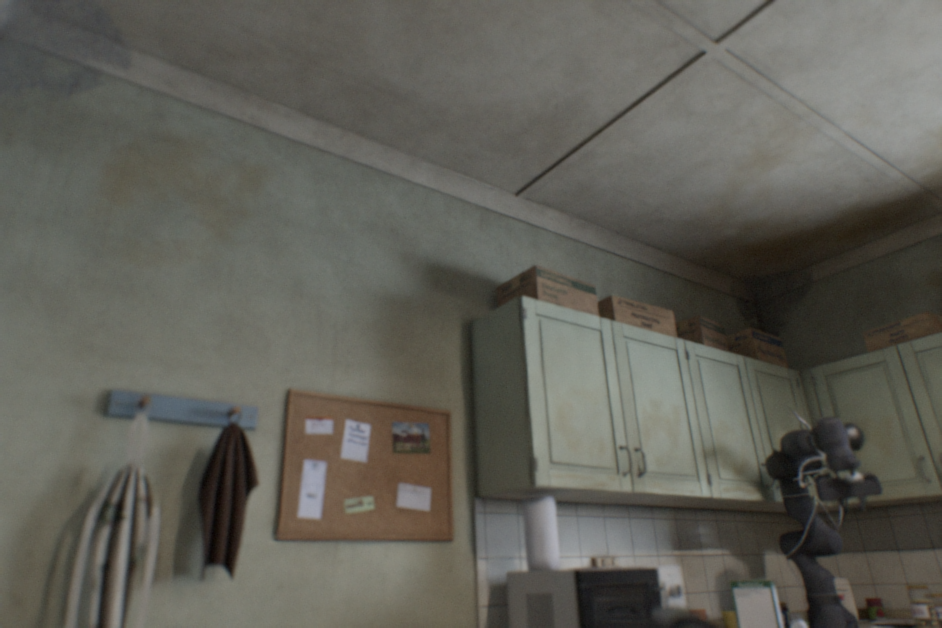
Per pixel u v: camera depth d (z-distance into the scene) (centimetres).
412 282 242.3
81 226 180.3
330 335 214.2
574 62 211.4
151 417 172.3
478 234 272.1
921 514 297.4
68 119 188.5
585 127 242.4
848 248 342.0
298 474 190.8
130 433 164.0
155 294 185.6
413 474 213.2
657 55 209.6
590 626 179.3
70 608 144.1
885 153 263.6
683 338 305.4
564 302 246.7
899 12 196.2
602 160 262.2
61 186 180.9
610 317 265.4
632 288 323.2
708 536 290.0
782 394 310.0
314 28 195.2
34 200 175.5
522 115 235.0
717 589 281.2
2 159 174.4
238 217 209.6
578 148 253.9
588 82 220.2
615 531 257.8
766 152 260.5
